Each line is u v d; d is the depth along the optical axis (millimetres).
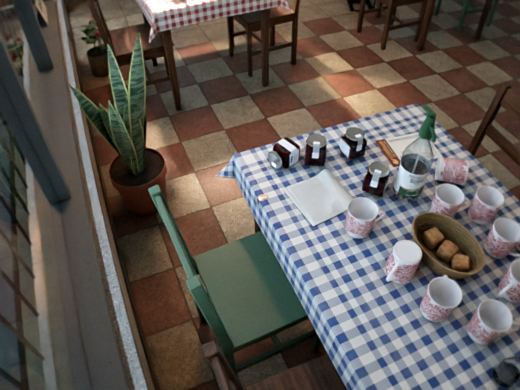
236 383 1107
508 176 2520
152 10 2378
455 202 1322
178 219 2303
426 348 1048
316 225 1320
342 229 1309
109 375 1027
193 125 2844
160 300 1975
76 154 1586
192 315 1924
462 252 1235
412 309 1123
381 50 3531
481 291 1155
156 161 2233
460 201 1290
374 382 993
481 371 1001
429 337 1068
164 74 3278
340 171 1478
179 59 3429
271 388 1273
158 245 2188
